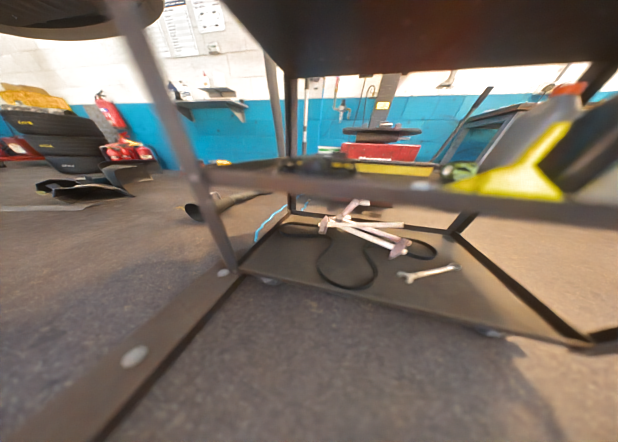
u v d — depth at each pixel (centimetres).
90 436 22.4
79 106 228.6
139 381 27.6
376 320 43.0
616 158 25.6
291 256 50.5
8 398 27.8
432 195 18.2
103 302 44.8
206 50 152.8
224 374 31.8
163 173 229.3
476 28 25.9
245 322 41.2
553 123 32.2
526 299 38.0
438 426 26.8
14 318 40.0
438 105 136.6
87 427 23.0
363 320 42.9
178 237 76.8
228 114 184.4
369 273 44.8
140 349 31.3
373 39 29.5
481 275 45.8
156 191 145.8
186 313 38.9
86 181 135.8
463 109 134.4
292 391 29.9
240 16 25.4
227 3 23.2
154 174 219.9
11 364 32.0
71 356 33.5
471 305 36.6
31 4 79.8
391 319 43.4
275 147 195.2
